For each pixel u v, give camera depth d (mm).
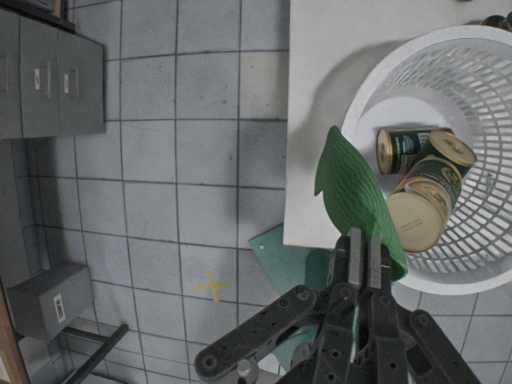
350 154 262
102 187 1504
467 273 331
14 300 1256
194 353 1613
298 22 539
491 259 1263
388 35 518
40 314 1239
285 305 125
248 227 1417
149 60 1342
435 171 361
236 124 1337
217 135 1359
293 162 591
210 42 1285
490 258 1263
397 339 112
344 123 305
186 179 1421
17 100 878
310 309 126
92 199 1528
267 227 1403
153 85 1362
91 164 1491
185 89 1342
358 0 514
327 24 532
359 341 132
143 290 1583
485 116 515
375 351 108
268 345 119
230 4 1240
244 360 107
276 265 1418
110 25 1338
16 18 825
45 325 1249
